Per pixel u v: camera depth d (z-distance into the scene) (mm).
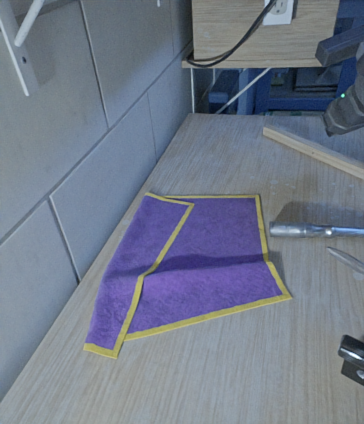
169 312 528
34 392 462
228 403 431
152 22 804
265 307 525
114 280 569
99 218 669
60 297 582
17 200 465
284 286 548
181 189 770
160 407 434
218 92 1175
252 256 600
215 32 954
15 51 434
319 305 522
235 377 453
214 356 474
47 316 556
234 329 502
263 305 527
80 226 610
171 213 701
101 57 618
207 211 701
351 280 553
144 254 620
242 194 739
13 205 459
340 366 456
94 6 586
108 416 432
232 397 436
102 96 635
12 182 453
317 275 564
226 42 960
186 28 1031
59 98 522
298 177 769
